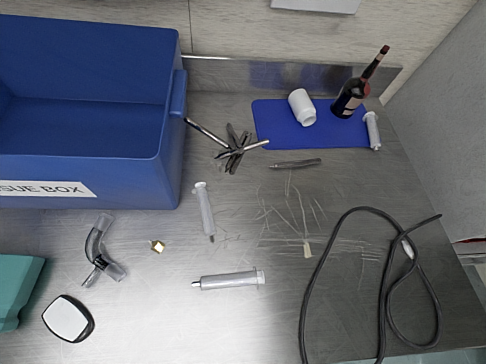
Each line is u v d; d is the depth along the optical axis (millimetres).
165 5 405
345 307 361
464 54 449
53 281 340
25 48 403
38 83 468
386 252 411
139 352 310
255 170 466
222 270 370
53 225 377
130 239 379
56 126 467
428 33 478
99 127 477
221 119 523
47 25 370
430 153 521
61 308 317
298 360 323
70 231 375
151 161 262
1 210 381
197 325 331
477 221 431
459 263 414
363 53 510
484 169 419
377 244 416
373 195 465
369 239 419
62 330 305
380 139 539
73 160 255
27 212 383
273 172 468
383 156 517
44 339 307
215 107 538
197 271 365
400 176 495
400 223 441
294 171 474
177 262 369
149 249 374
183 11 415
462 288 394
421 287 388
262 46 482
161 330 324
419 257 412
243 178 455
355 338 343
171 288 350
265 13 426
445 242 431
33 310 321
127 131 479
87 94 496
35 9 399
